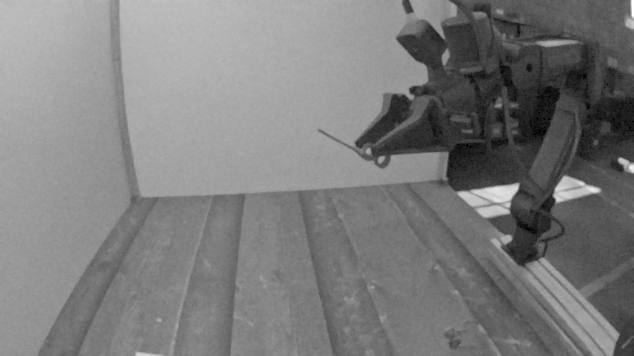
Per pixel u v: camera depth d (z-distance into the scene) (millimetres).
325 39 848
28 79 411
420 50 354
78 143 603
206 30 800
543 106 4647
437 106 317
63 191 532
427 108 325
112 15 725
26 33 385
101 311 473
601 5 4191
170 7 764
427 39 338
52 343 369
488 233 719
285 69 862
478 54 349
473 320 467
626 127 5276
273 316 512
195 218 818
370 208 868
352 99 911
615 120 5121
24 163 407
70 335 399
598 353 288
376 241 722
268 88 872
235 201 912
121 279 567
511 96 4486
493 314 474
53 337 382
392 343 447
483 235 713
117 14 731
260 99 879
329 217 829
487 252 634
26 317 339
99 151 705
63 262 495
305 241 729
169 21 776
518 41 426
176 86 836
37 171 446
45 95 470
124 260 627
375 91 911
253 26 814
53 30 471
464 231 737
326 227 784
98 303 490
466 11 310
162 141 879
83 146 626
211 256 668
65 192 539
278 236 748
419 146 353
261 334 472
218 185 943
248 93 870
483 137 3950
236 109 879
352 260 660
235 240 730
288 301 548
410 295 550
